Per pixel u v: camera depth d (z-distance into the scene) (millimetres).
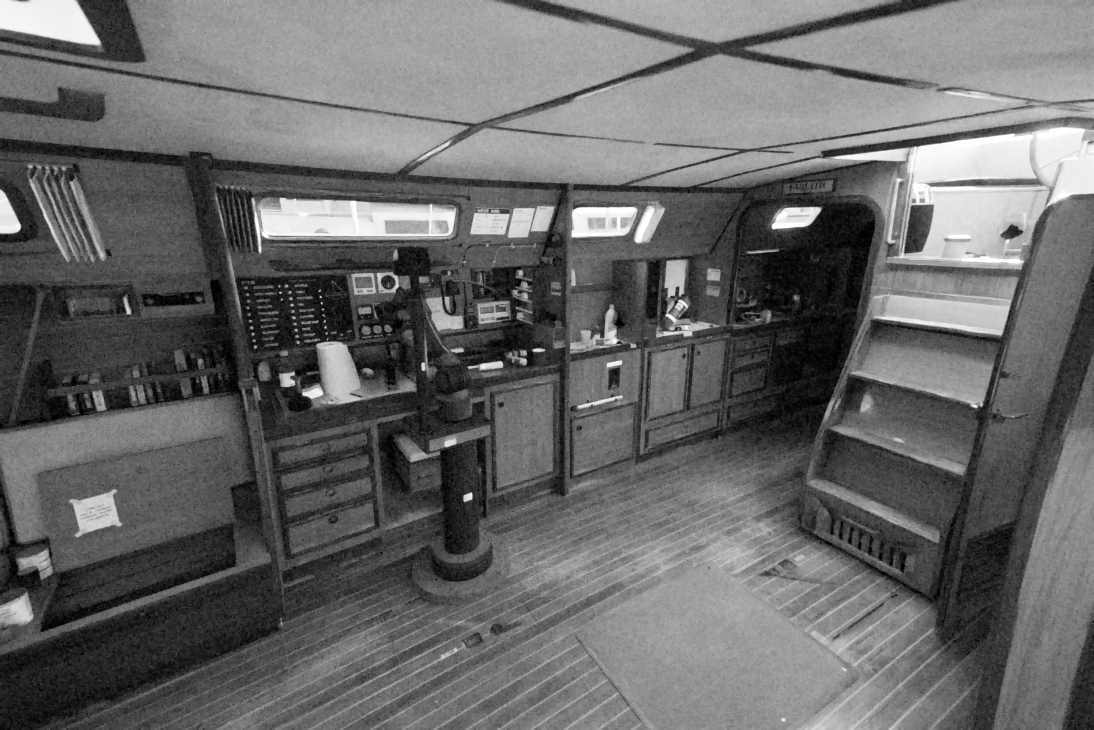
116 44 899
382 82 1078
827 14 665
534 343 3241
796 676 2041
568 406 3036
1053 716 1201
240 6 722
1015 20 704
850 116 1509
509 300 3244
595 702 1914
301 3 696
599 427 3256
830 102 1299
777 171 2938
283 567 2409
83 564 2220
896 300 2814
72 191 1795
